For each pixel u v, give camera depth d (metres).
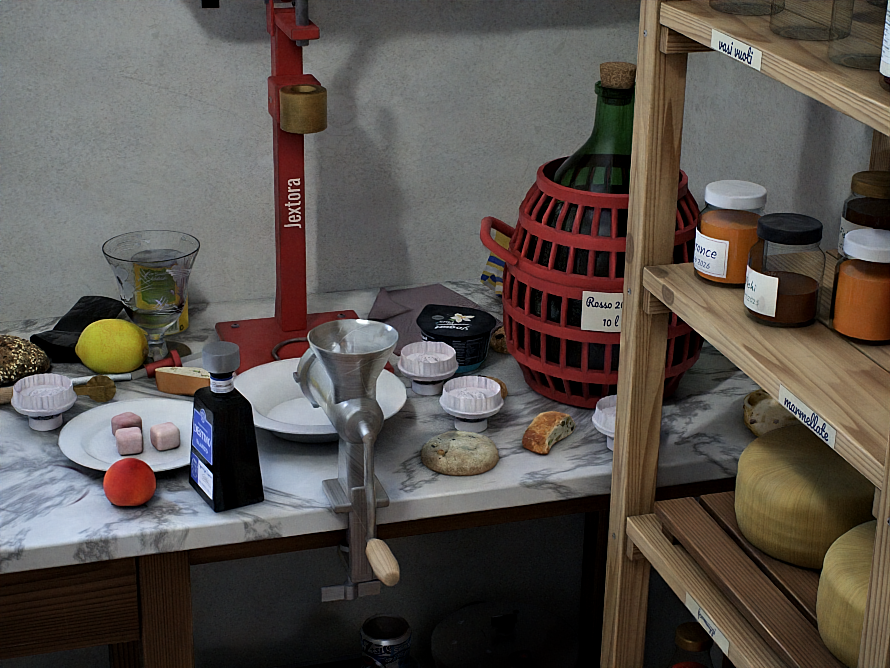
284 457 1.931
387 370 2.067
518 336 2.080
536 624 2.565
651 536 1.811
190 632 1.922
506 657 2.482
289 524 1.809
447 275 2.491
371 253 2.441
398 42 2.333
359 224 2.418
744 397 2.110
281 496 1.841
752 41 1.465
